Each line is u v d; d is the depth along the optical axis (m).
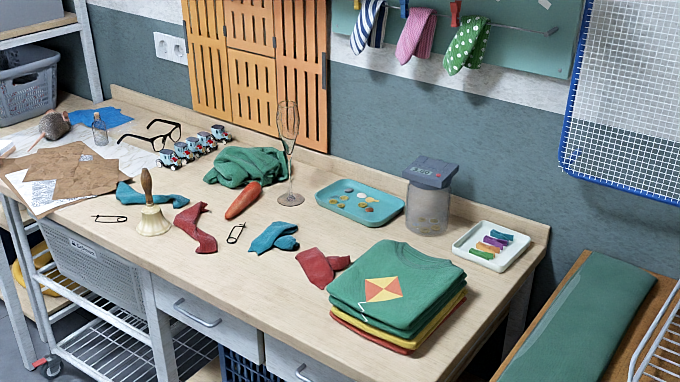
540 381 1.110
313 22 1.666
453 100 1.541
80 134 2.068
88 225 1.603
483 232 1.579
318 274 1.414
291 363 1.354
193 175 1.833
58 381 2.319
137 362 2.402
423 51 1.470
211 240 1.514
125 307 1.958
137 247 1.521
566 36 1.309
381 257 1.353
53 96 2.313
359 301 1.228
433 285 1.272
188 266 1.457
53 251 2.065
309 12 1.661
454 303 1.308
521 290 1.558
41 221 1.967
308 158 1.879
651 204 1.360
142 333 1.891
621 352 1.197
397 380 1.162
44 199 1.703
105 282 1.951
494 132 1.510
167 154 1.841
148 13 2.067
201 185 1.783
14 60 2.443
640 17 1.232
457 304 1.337
